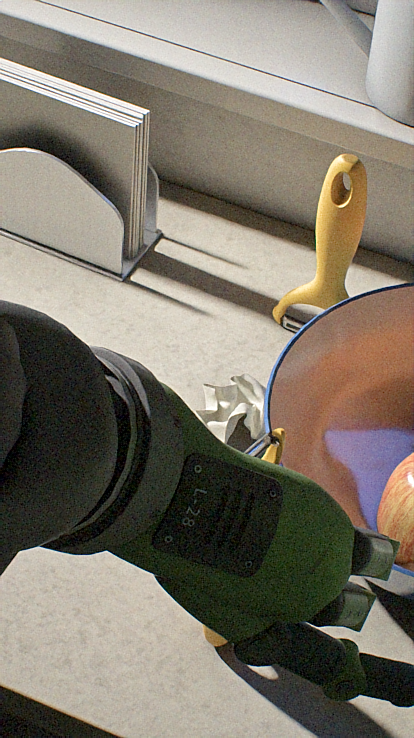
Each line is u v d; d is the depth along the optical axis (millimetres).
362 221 1065
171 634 972
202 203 1244
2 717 1896
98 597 987
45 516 473
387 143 1119
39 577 994
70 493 476
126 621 976
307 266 1203
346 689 616
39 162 1142
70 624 972
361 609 620
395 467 1064
